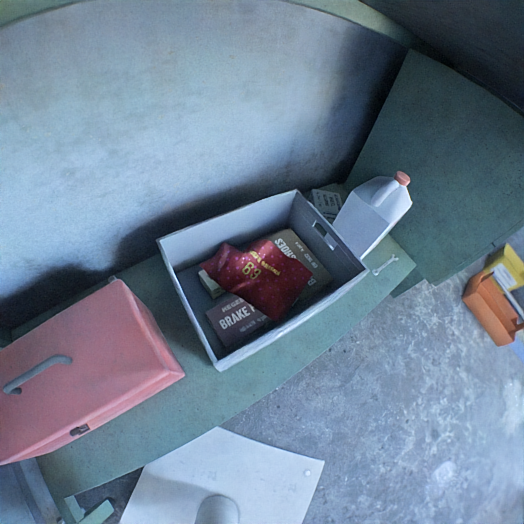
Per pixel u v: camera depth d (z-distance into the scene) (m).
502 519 0.328
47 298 0.510
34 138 0.239
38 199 0.318
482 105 0.319
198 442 0.554
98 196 0.410
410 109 0.489
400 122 0.539
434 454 0.559
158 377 0.321
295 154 0.680
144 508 0.417
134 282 0.573
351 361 0.745
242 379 0.484
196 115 0.400
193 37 0.263
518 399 0.656
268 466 0.536
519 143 0.285
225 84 0.372
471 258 0.529
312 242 0.618
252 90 0.413
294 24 0.310
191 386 0.462
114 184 0.414
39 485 0.312
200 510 0.407
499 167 0.356
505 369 0.749
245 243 0.662
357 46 0.409
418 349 0.786
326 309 0.597
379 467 0.547
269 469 0.531
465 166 0.438
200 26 0.251
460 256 0.559
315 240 0.602
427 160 0.529
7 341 0.404
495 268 0.999
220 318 0.459
